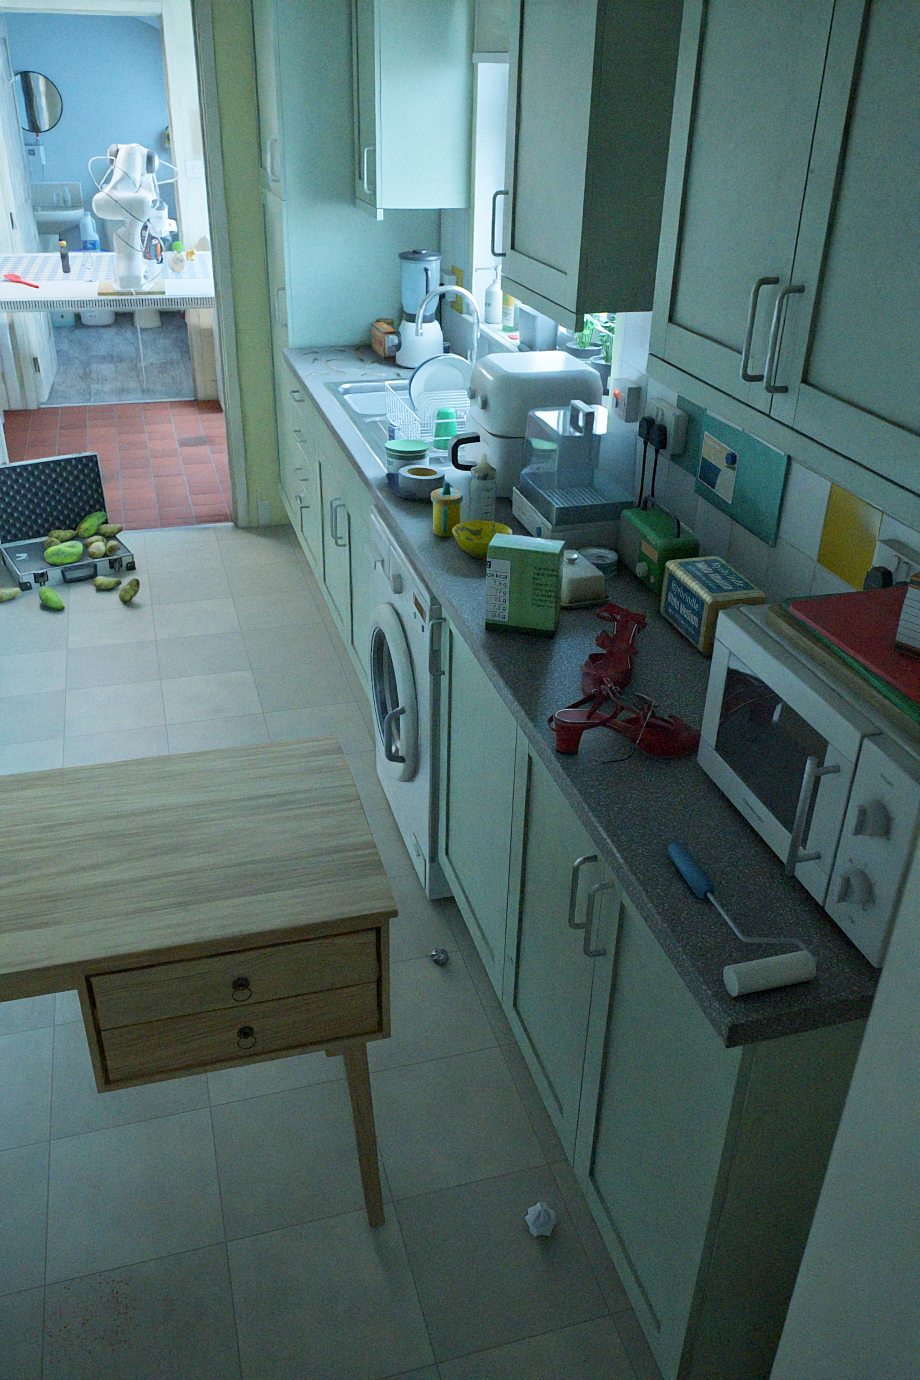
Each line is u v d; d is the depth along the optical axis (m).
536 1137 2.188
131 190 4.930
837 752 1.321
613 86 1.969
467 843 2.429
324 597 3.989
